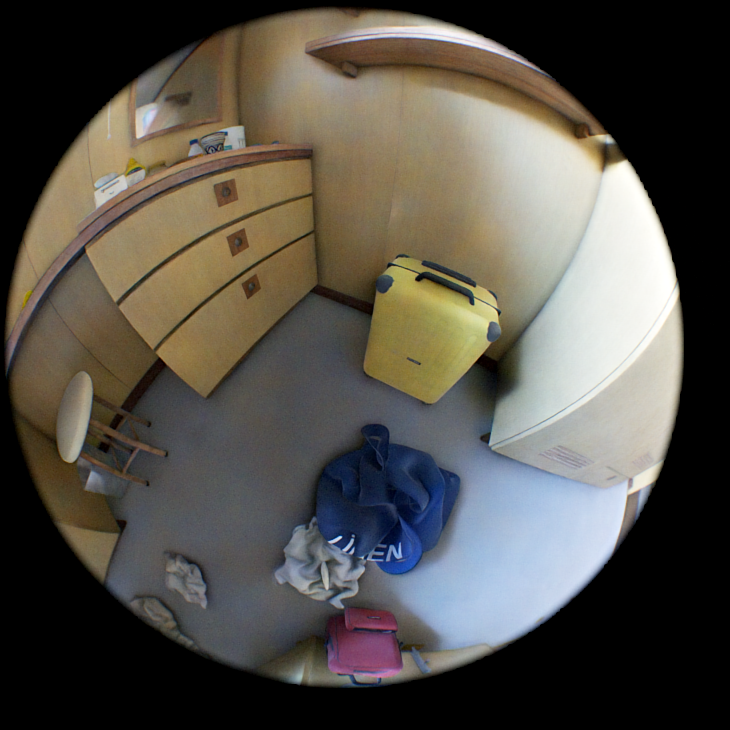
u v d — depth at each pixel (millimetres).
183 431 584
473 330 367
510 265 466
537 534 267
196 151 322
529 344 512
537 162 178
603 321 162
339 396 726
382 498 398
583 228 194
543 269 389
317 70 181
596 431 173
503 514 393
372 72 167
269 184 449
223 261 468
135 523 250
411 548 303
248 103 324
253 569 307
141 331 310
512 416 467
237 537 378
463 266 578
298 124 408
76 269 180
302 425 653
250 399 701
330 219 710
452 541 374
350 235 727
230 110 329
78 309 239
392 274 432
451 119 232
